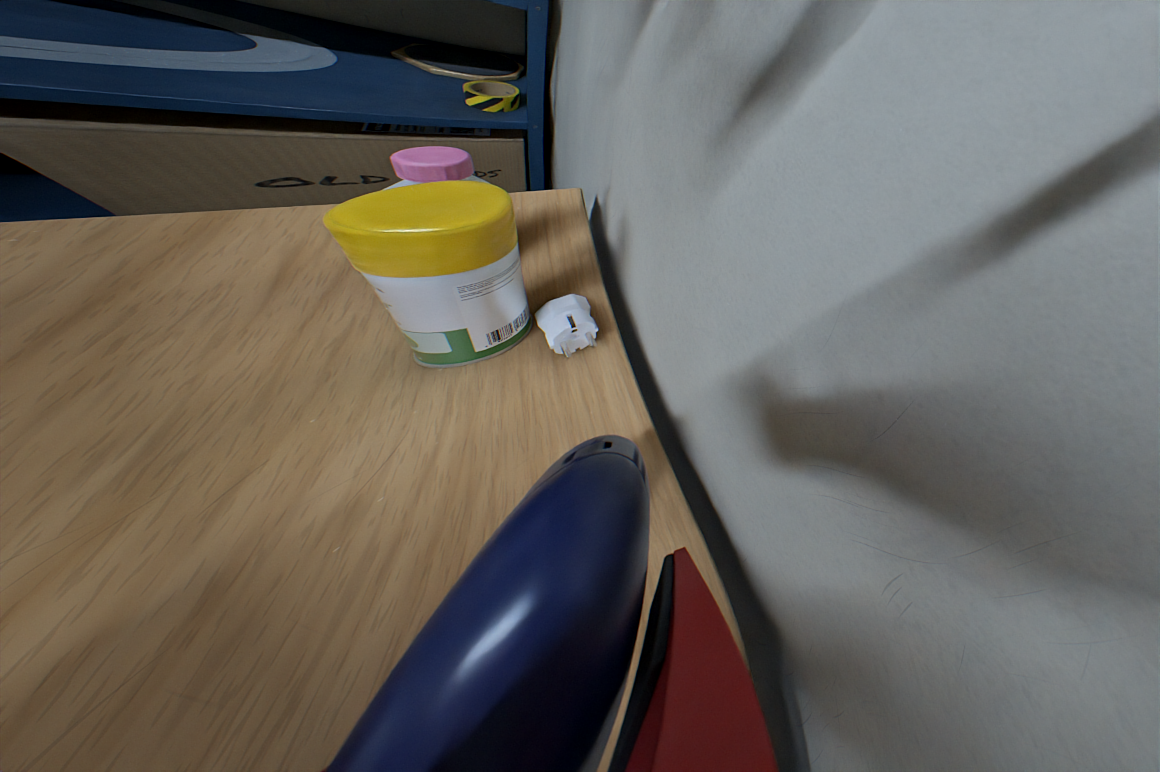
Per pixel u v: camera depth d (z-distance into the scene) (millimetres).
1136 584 66
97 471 152
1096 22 67
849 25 106
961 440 92
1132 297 67
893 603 117
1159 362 64
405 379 183
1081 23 69
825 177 116
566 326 225
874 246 105
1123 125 66
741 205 150
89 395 162
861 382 113
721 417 193
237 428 162
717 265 170
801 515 150
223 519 149
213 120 548
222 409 164
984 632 92
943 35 87
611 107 309
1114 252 68
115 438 156
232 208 589
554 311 233
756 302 149
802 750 177
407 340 176
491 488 170
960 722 100
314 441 163
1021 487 82
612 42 306
